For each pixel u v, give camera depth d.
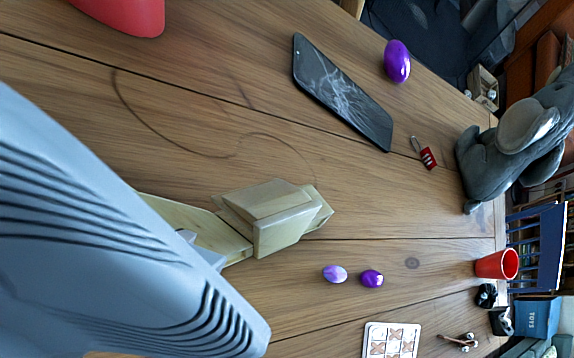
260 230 0.157
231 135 0.223
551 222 0.672
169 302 0.051
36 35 0.150
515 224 2.009
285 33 0.232
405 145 0.360
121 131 0.180
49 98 0.158
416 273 0.445
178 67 0.192
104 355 0.202
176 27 0.187
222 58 0.208
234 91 0.218
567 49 1.097
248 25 0.214
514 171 0.410
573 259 2.101
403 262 0.416
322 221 0.272
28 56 0.150
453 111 0.411
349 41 0.273
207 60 0.202
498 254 0.515
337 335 0.358
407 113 0.349
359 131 0.300
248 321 0.071
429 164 0.389
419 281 0.457
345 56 0.274
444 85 0.383
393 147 0.346
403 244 0.405
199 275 0.055
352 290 0.357
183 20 0.188
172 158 0.201
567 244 1.842
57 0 0.152
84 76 0.164
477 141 0.419
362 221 0.340
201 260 0.058
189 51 0.194
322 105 0.267
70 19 0.156
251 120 0.231
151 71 0.183
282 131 0.250
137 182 0.192
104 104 0.173
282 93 0.242
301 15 0.238
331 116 0.279
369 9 0.831
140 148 0.189
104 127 0.175
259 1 0.215
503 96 1.501
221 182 0.226
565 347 2.504
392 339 0.440
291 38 0.237
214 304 0.061
